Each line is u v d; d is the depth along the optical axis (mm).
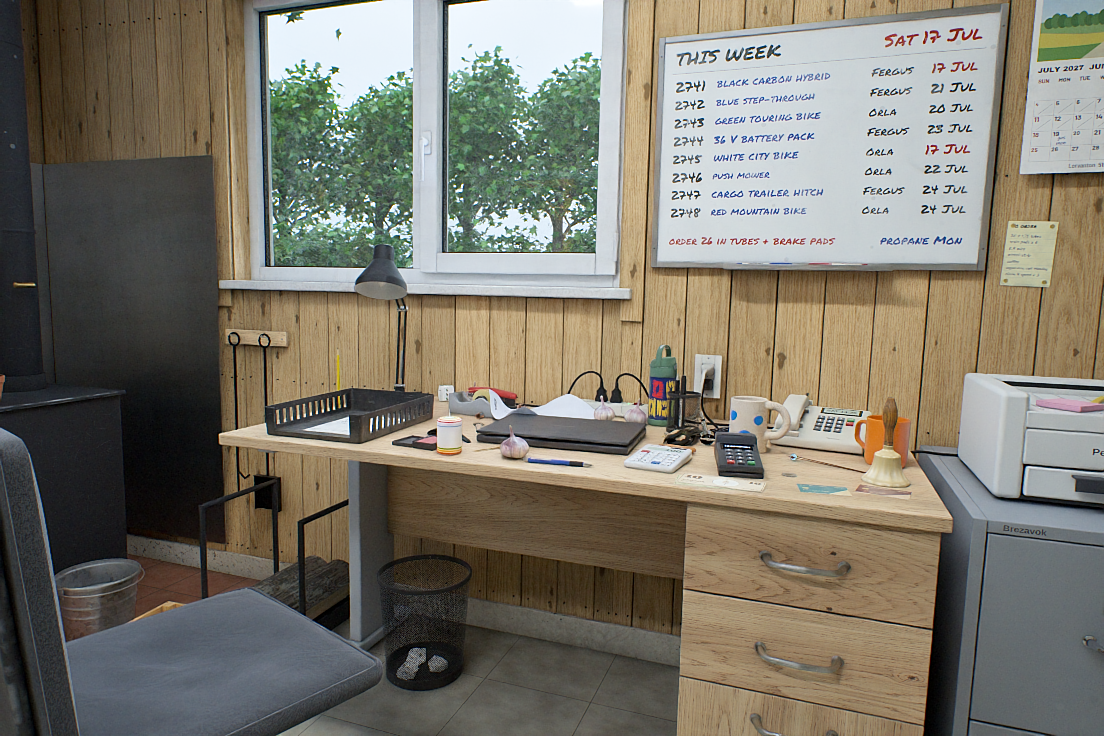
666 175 1901
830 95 1745
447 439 1443
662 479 1300
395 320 2254
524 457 1446
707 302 1913
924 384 1753
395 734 1701
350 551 2032
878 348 1780
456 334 2183
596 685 1931
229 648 1191
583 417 1911
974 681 1204
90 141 2623
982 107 1638
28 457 781
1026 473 1258
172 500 2624
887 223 1731
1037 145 1598
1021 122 1628
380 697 1852
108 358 2661
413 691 1883
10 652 794
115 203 2568
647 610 2063
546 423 1667
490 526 2026
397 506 2128
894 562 1162
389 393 1884
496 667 2011
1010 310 1674
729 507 1246
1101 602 1128
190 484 2584
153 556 2714
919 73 1675
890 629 1175
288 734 1692
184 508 2607
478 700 1849
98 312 2654
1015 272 1661
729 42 1812
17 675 802
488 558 2226
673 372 1800
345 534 2407
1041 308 1652
